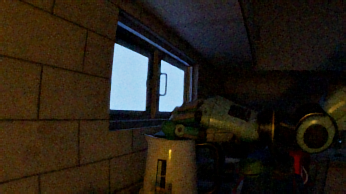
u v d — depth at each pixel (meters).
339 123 0.266
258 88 1.743
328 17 1.250
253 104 1.751
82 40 0.406
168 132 0.362
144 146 0.643
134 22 0.617
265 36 1.452
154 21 0.690
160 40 0.787
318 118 0.277
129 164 0.567
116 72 0.674
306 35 1.320
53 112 0.344
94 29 0.436
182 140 0.487
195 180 0.499
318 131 0.276
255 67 1.471
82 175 0.404
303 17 1.332
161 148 0.484
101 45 0.461
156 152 0.489
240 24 0.701
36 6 0.295
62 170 0.356
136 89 0.785
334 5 1.234
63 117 0.366
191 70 1.144
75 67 0.393
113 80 0.661
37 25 0.302
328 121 0.270
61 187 0.349
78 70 0.401
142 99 0.824
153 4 0.592
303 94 1.575
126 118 0.749
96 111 0.452
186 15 0.663
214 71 1.520
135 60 0.774
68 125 0.377
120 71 0.693
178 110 0.404
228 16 0.646
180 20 0.706
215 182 0.508
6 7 0.251
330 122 0.270
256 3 1.491
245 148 0.872
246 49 0.990
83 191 0.402
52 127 0.341
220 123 0.347
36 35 0.303
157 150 0.488
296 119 0.315
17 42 0.271
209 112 0.356
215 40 0.896
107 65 0.484
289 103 1.621
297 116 0.319
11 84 0.266
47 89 0.332
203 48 1.028
